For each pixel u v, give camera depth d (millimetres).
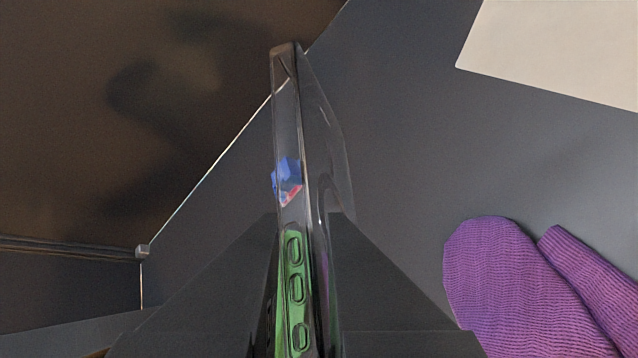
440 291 360
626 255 270
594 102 301
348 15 524
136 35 507
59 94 547
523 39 348
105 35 499
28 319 706
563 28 326
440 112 396
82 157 638
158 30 508
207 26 518
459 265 342
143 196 737
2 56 493
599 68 302
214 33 527
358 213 448
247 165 632
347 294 110
